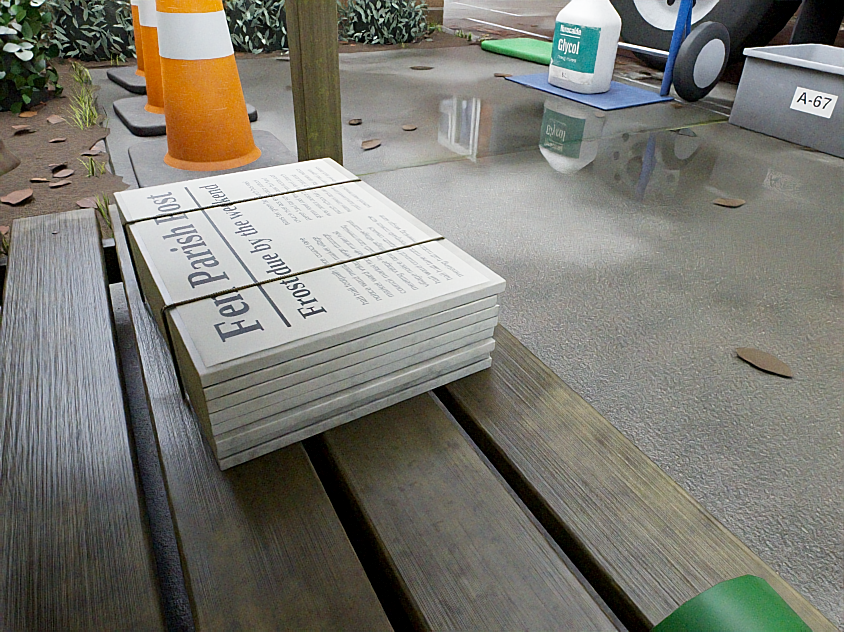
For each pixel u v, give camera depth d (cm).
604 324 67.0
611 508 33.2
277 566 29.5
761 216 95.0
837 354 63.5
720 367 60.9
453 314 38.8
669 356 62.3
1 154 100.7
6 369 41.7
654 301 71.6
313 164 58.3
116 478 33.9
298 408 35.4
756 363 61.0
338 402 36.5
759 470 49.1
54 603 27.5
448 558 30.2
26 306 48.6
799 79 126.0
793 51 142.6
